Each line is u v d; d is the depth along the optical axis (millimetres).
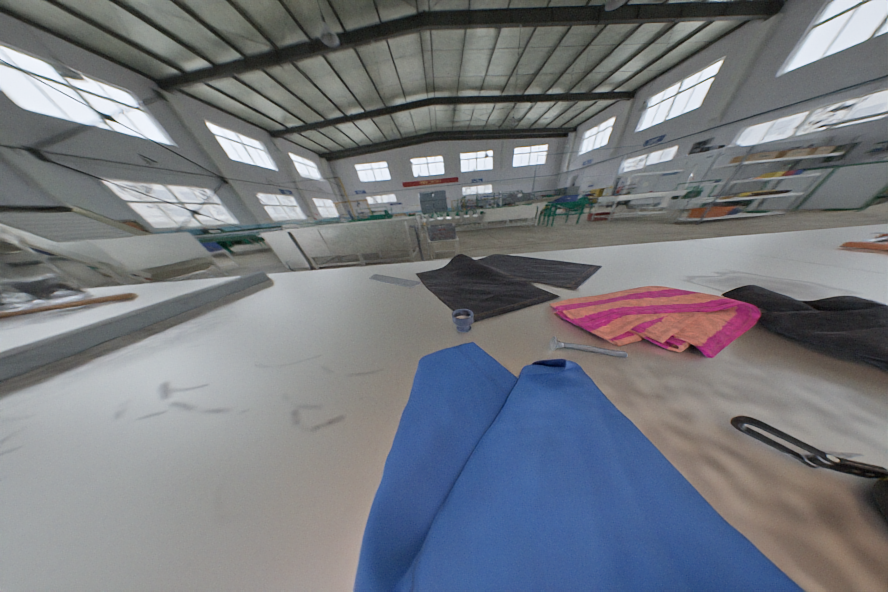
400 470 128
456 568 83
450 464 132
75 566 107
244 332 331
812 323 200
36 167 5163
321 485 131
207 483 137
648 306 252
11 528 124
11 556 113
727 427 141
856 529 96
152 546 112
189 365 261
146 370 259
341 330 310
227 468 145
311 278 610
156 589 98
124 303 538
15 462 162
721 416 148
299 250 2951
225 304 463
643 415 154
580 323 255
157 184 7600
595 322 249
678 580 85
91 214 2791
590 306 279
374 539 99
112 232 2799
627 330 229
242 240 9792
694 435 139
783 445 125
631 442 134
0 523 127
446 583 79
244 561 104
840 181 4163
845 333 184
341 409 181
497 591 81
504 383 190
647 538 97
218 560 105
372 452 146
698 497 109
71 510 130
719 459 125
